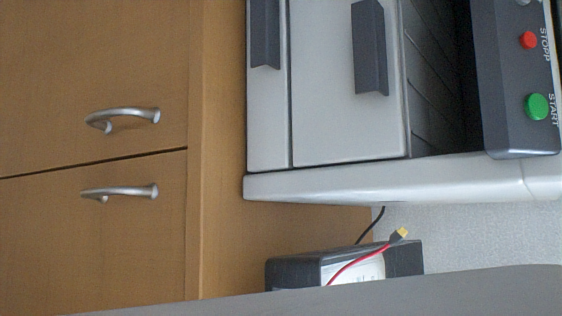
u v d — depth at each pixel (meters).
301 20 0.441
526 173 0.307
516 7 0.304
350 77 0.399
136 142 0.502
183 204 0.441
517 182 0.311
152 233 0.464
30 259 0.613
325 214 0.643
